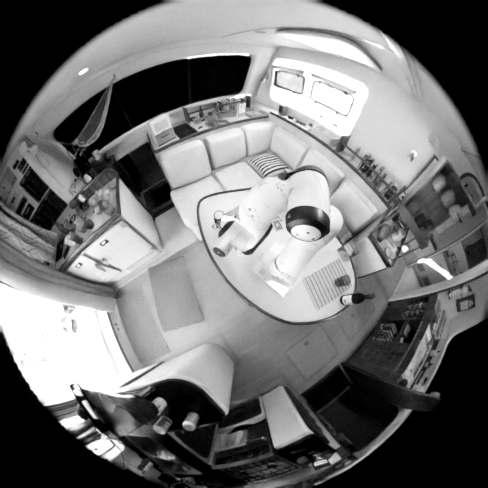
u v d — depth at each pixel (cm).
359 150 103.3
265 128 151.7
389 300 143.0
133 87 68.5
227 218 85.7
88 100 42.4
